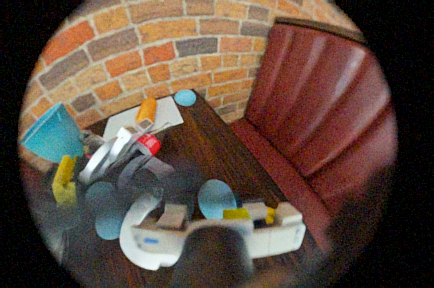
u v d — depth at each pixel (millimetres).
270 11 321
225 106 686
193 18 288
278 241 71
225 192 151
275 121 555
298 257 118
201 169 237
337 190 317
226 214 85
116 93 368
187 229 81
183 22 288
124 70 325
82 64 231
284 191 463
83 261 104
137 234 80
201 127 321
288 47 355
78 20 131
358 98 196
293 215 76
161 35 296
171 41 325
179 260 52
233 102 688
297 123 443
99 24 178
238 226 73
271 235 71
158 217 178
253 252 72
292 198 438
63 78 215
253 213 93
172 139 296
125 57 296
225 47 414
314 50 267
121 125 352
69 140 214
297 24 292
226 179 220
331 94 278
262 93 574
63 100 259
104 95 347
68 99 270
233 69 514
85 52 212
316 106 344
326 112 319
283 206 92
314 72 307
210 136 297
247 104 757
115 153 175
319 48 250
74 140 233
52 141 165
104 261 116
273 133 597
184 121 342
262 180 214
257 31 392
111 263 117
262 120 637
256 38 419
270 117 576
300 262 112
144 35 273
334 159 330
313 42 253
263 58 487
